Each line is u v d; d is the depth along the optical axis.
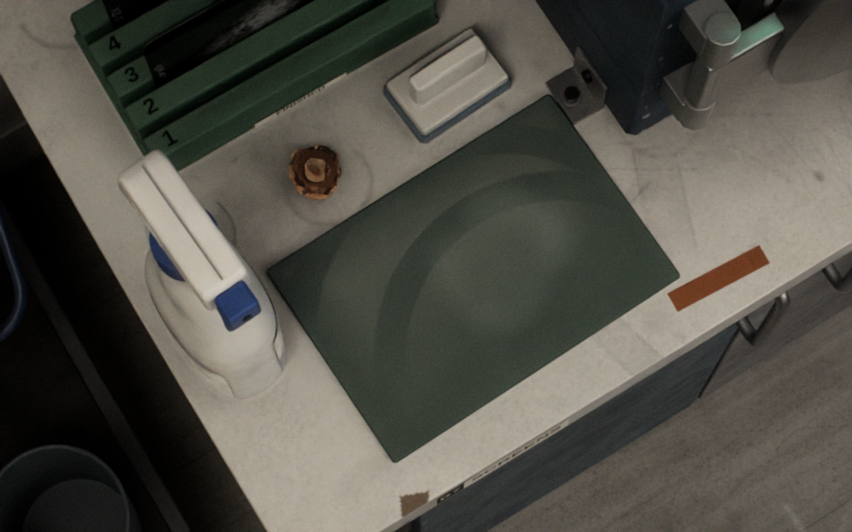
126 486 1.520
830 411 1.888
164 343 1.067
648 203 1.107
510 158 1.104
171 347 1.067
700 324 1.091
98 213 1.084
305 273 1.079
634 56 1.014
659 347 1.086
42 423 1.528
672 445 1.869
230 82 1.081
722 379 1.771
